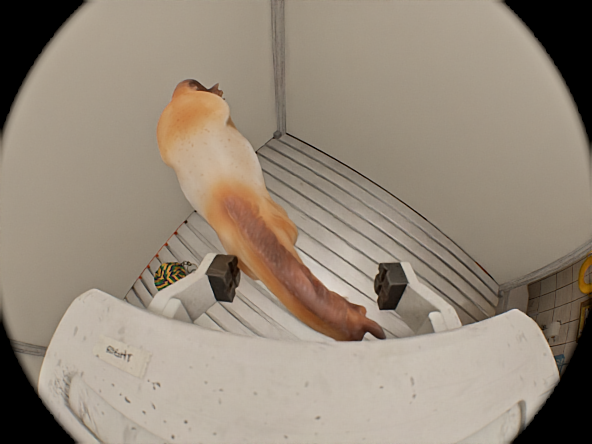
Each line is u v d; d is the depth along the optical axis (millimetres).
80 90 110
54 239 165
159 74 207
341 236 469
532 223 222
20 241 88
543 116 94
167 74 219
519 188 219
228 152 102
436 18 128
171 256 443
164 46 176
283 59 373
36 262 128
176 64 218
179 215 454
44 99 60
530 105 108
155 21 128
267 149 574
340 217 488
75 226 205
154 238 413
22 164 66
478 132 233
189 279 80
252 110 447
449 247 457
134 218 333
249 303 419
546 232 191
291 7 243
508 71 105
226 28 229
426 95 261
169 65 210
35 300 122
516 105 134
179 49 201
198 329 52
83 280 252
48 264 158
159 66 197
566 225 127
